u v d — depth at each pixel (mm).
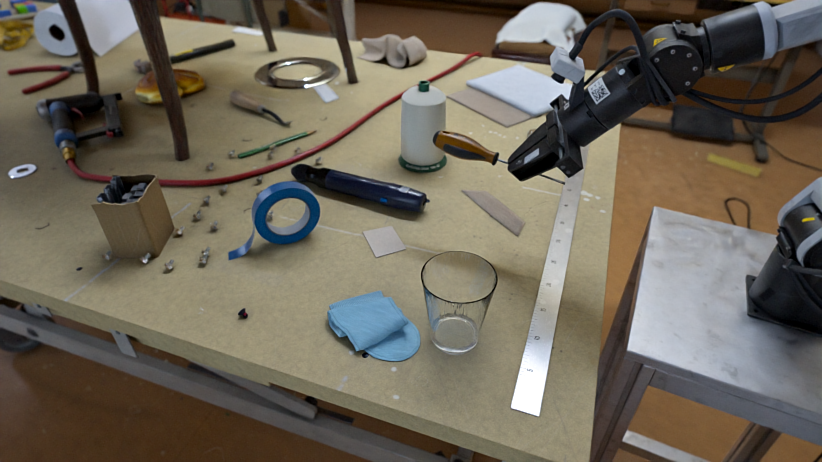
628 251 2019
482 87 1210
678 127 2716
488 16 4594
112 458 1345
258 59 1396
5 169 938
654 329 689
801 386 618
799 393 611
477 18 4544
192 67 1347
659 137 2777
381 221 817
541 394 565
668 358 651
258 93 1214
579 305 673
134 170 937
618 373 690
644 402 1483
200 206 848
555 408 552
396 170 940
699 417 1446
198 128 1070
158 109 1143
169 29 1604
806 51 3884
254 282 705
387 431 1409
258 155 982
